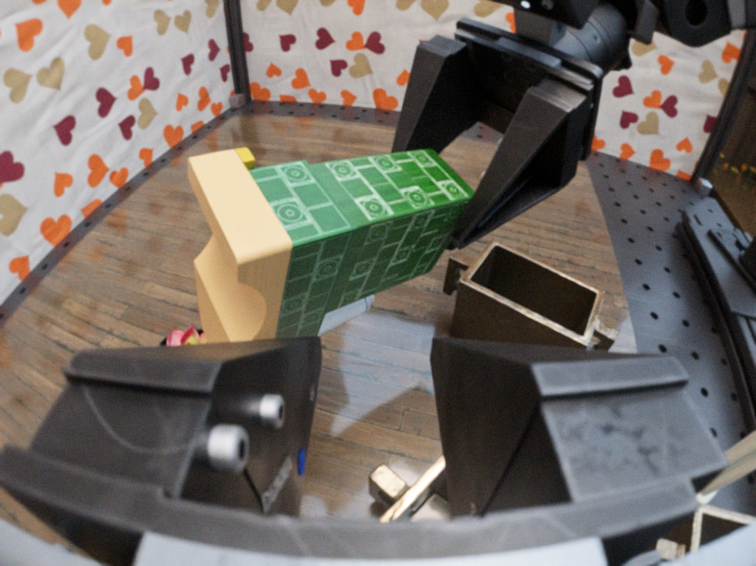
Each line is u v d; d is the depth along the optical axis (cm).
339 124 72.8
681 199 61.2
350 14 66.1
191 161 14.2
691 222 46.9
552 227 50.7
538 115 16.5
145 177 59.1
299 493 9.1
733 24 16.0
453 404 9.5
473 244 47.2
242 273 12.9
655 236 51.3
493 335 33.3
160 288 40.4
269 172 15.8
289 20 69.3
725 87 51.2
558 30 17.3
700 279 44.0
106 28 42.1
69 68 38.8
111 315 37.3
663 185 64.4
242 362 5.4
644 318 39.4
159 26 52.6
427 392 32.8
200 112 72.7
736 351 33.7
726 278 38.3
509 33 18.4
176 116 66.0
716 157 59.6
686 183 66.8
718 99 53.6
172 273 42.2
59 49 35.7
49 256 44.3
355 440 29.6
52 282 40.5
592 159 68.6
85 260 43.6
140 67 52.5
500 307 30.6
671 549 16.5
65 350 33.4
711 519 17.3
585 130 19.6
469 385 7.9
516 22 18.2
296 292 16.6
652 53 53.8
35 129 37.0
